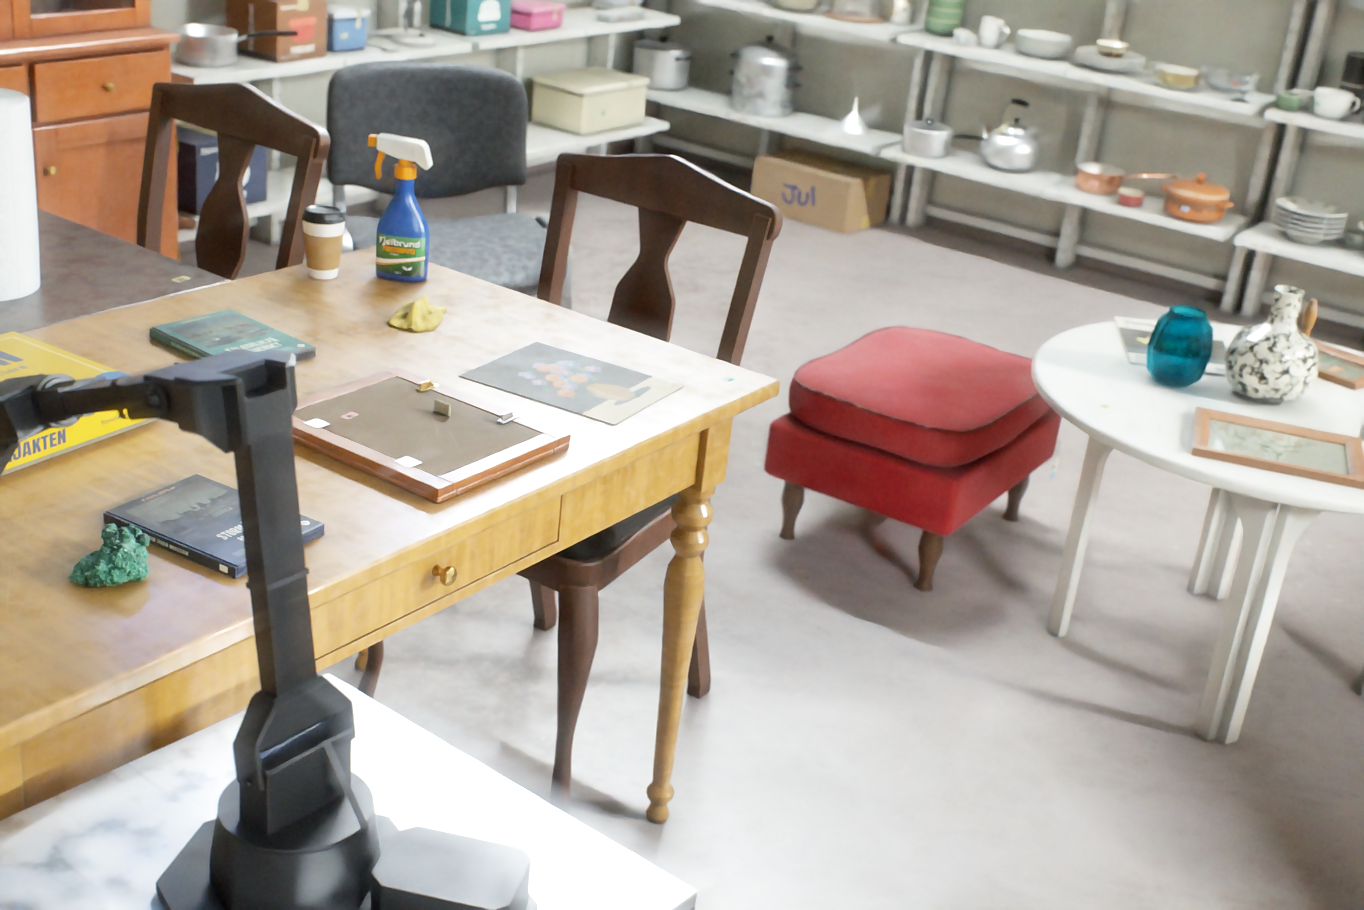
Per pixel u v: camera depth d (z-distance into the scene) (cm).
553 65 619.8
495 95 401.4
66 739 157.1
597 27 572.2
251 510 124.3
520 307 256.7
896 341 375.0
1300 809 286.8
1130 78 526.3
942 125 575.2
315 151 283.4
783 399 441.0
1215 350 332.8
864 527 373.6
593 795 271.0
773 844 263.6
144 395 123.2
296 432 202.2
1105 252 575.9
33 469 189.4
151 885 136.1
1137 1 549.4
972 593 349.1
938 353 370.4
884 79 610.8
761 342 480.6
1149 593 357.0
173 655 157.1
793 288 530.7
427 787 152.0
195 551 172.6
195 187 456.3
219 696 172.3
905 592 346.6
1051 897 258.0
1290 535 287.7
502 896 130.8
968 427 334.5
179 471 192.5
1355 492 273.0
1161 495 406.2
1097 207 536.9
